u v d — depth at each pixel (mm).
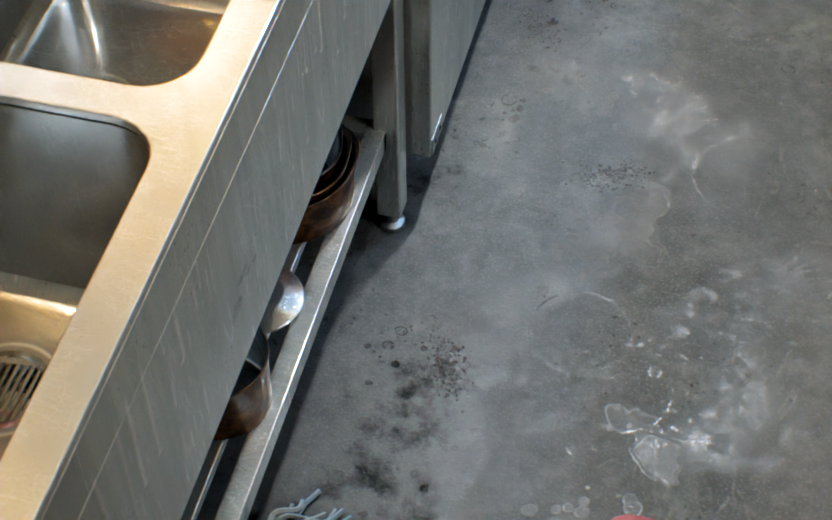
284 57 1506
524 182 2411
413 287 2282
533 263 2309
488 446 2107
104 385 1194
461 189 2403
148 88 1381
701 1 2673
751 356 2198
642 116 2499
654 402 2150
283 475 2081
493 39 2617
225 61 1402
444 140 2470
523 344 2215
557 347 2211
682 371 2183
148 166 1322
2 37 1774
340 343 2219
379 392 2165
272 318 1957
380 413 2143
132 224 1280
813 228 2347
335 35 1683
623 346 2211
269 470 2086
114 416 1228
